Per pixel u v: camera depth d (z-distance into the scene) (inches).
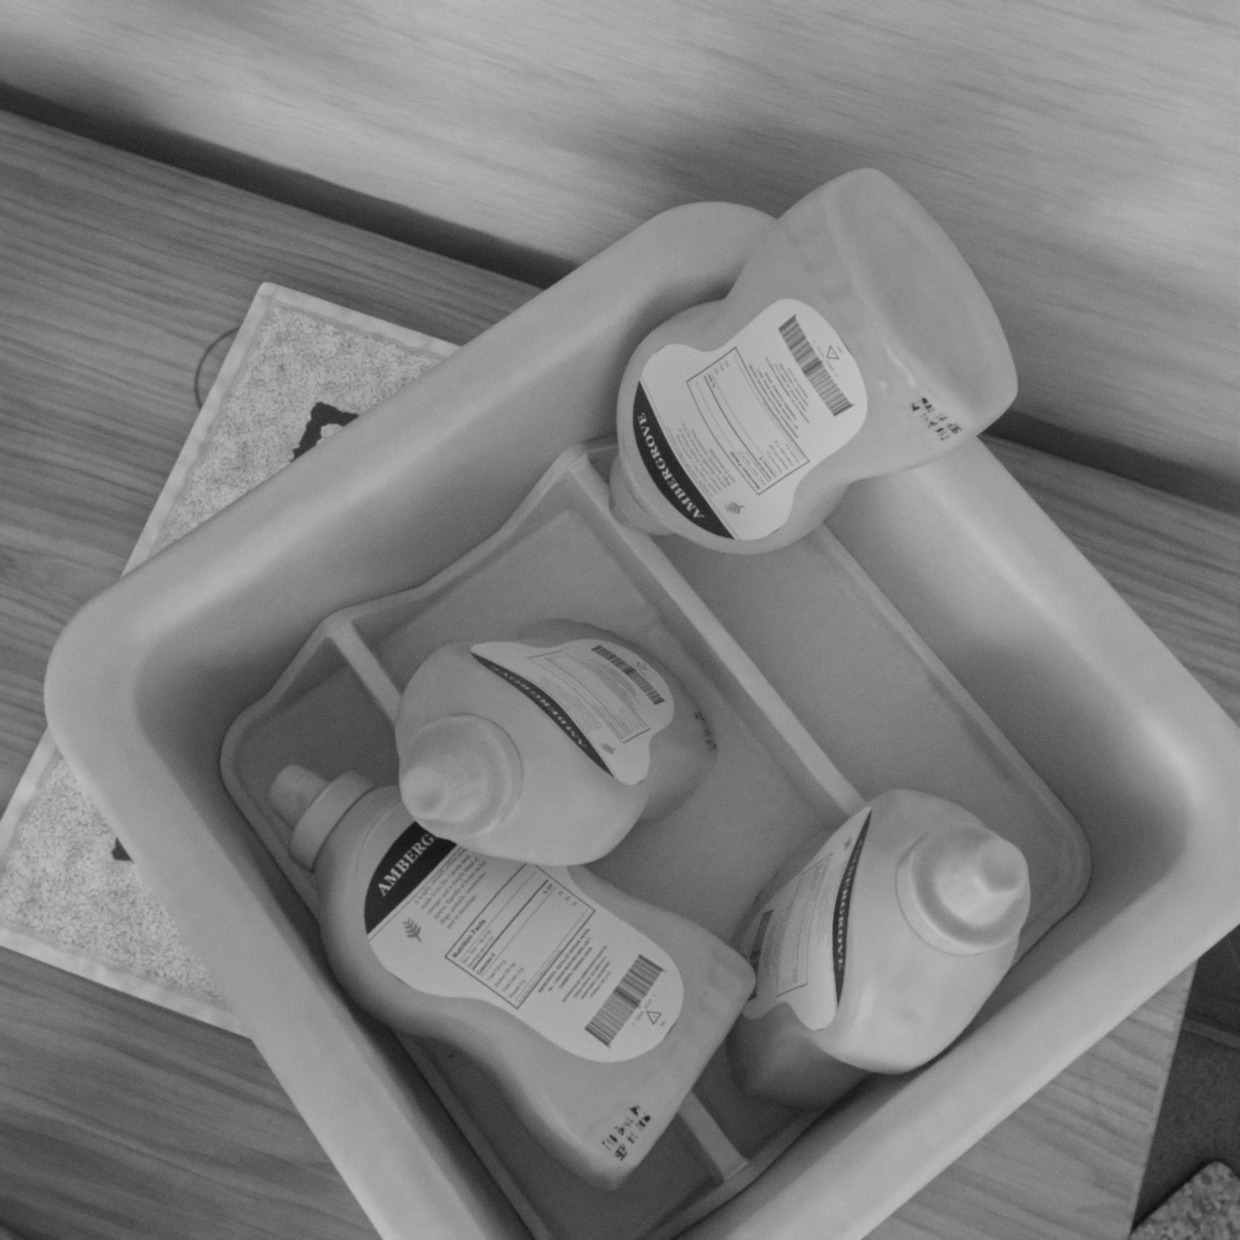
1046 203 23.80
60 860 27.17
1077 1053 20.01
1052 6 20.01
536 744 20.49
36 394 29.87
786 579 27.55
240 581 22.19
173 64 29.30
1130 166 22.34
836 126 23.85
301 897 25.48
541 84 25.59
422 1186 19.58
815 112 23.71
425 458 22.79
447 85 26.62
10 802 27.47
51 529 29.09
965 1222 25.52
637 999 21.58
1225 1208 35.38
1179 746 21.14
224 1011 26.42
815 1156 20.47
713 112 24.63
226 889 20.66
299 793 23.02
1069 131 22.10
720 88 24.00
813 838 26.24
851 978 19.85
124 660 21.62
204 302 30.40
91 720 21.27
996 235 25.01
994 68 21.44
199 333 30.21
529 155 27.75
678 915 22.86
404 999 21.41
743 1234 19.50
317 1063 19.97
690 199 27.21
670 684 25.43
